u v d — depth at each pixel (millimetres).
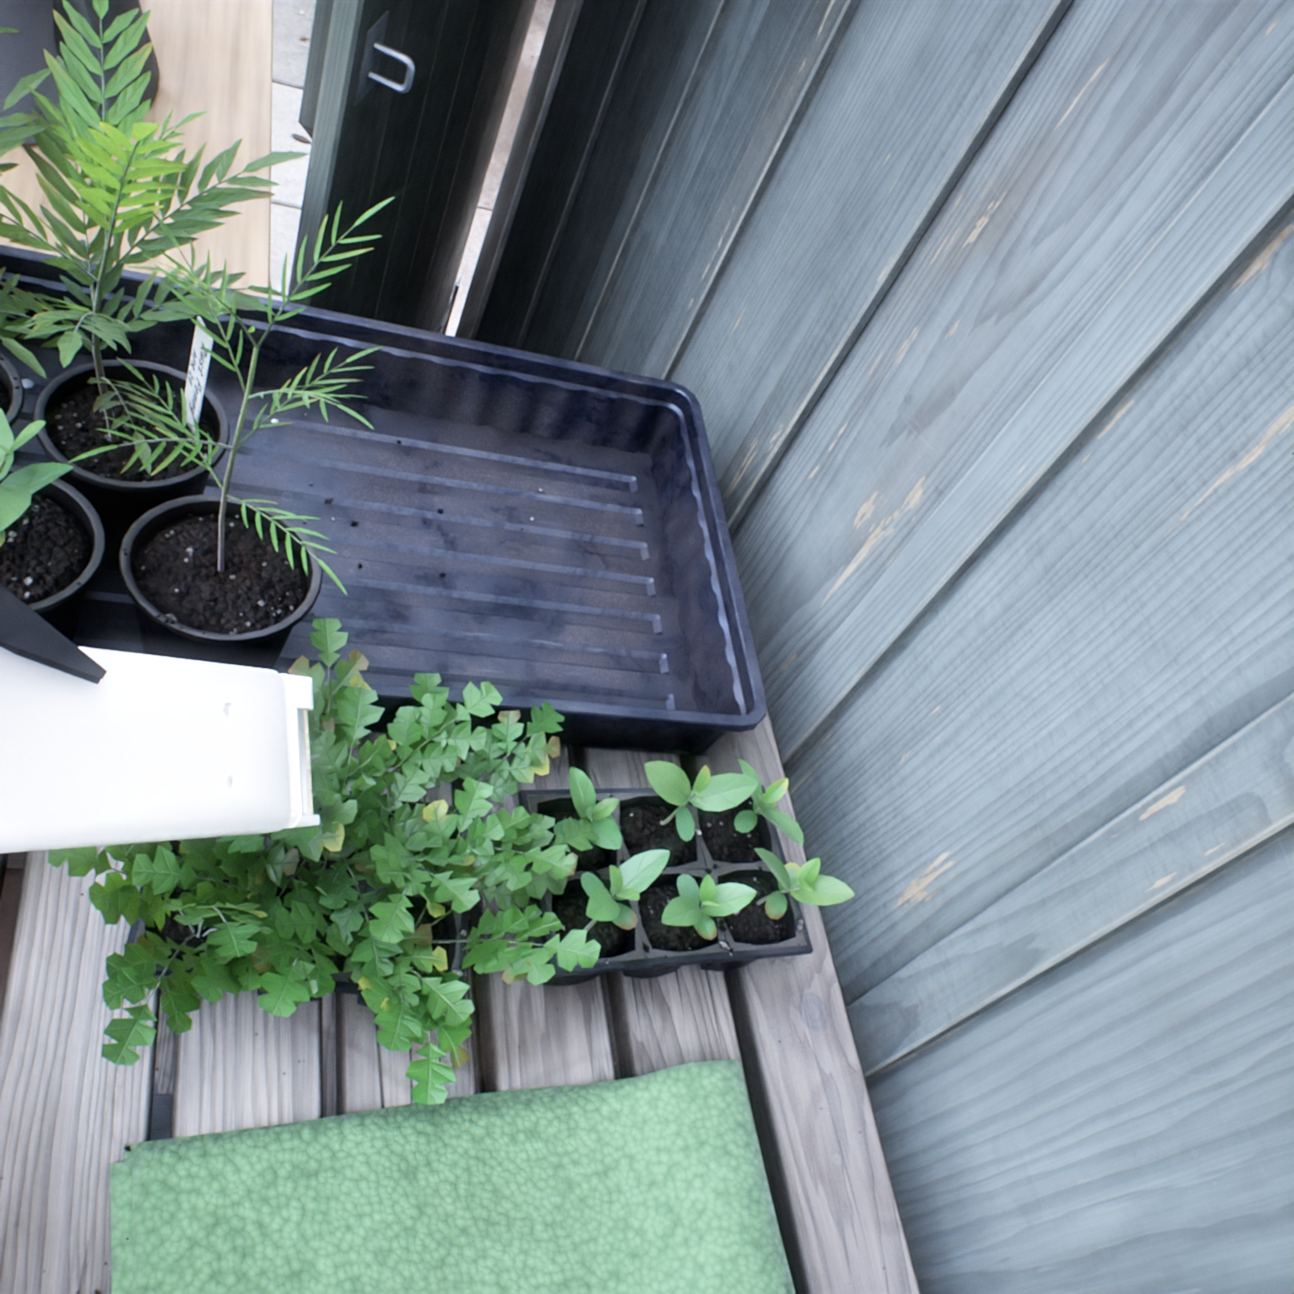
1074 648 536
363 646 647
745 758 702
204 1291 445
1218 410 472
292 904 451
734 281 908
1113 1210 489
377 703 591
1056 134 577
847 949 689
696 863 585
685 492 768
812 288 792
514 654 685
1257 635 447
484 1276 483
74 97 481
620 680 698
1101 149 547
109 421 572
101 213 494
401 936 440
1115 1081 493
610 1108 541
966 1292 569
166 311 538
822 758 732
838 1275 539
